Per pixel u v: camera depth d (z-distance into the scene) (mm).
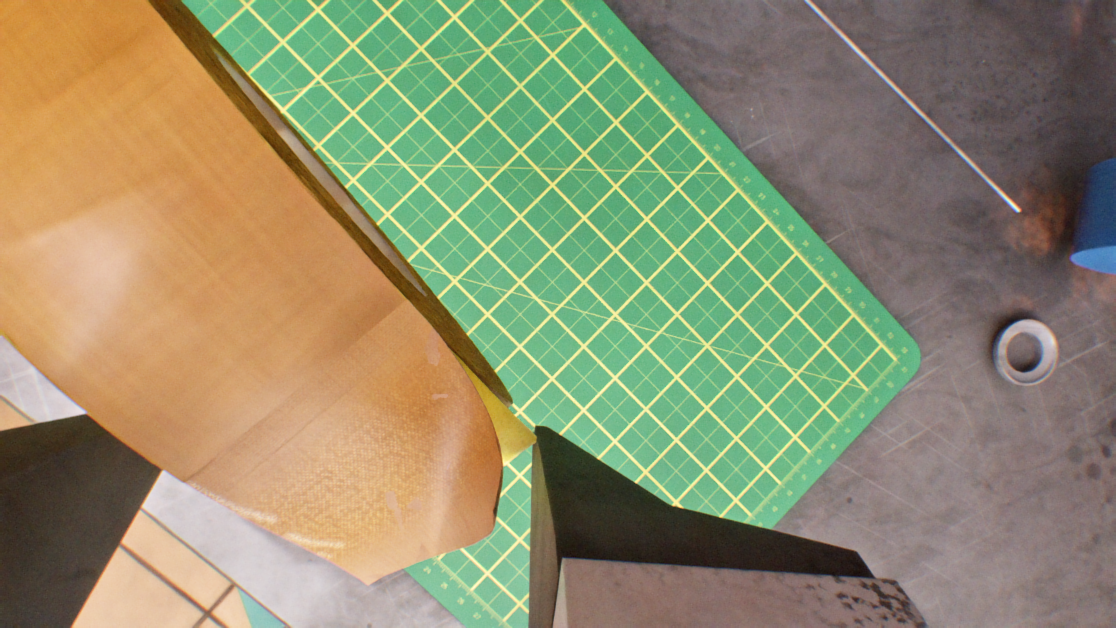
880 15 424
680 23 408
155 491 375
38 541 92
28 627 92
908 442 431
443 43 387
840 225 423
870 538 429
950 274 432
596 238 400
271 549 384
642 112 402
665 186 405
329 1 379
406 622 394
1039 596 444
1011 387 439
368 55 382
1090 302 445
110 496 109
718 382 411
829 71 420
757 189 412
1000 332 431
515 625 398
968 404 436
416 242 387
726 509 413
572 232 398
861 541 428
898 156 427
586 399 401
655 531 87
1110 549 450
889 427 429
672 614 70
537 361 397
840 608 73
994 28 433
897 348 425
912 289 429
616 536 84
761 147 415
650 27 406
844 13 421
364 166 383
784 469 417
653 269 405
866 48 423
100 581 1202
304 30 378
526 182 394
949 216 432
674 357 407
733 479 413
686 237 407
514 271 394
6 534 86
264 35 375
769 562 83
